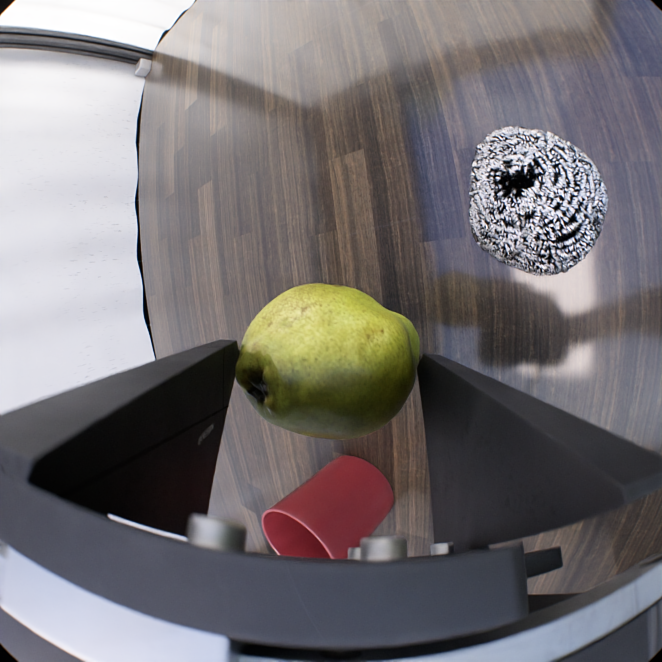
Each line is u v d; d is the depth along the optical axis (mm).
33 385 345
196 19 323
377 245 236
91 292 436
